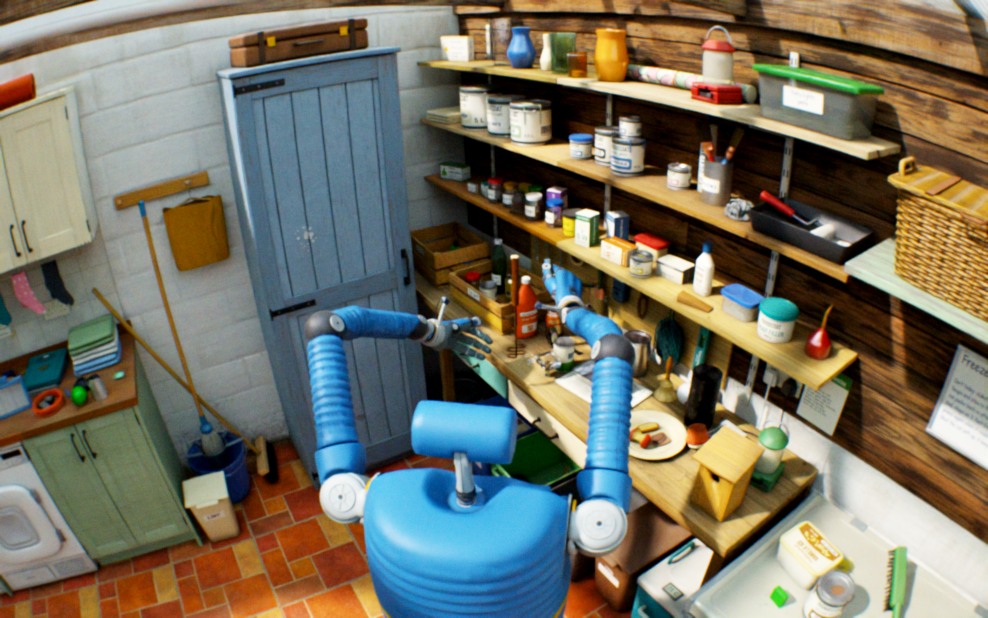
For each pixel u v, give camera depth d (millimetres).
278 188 2154
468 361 2542
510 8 2325
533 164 2582
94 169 2114
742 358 1832
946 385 1158
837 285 1439
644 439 1739
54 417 1849
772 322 1464
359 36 2177
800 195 1477
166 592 2149
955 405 1140
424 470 1270
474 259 2826
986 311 825
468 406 1191
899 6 986
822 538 1283
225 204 2527
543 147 2200
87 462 1980
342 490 1293
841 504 1555
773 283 1632
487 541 1088
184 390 2736
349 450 1339
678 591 1802
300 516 2654
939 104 1011
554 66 2096
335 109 2151
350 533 2571
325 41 2107
